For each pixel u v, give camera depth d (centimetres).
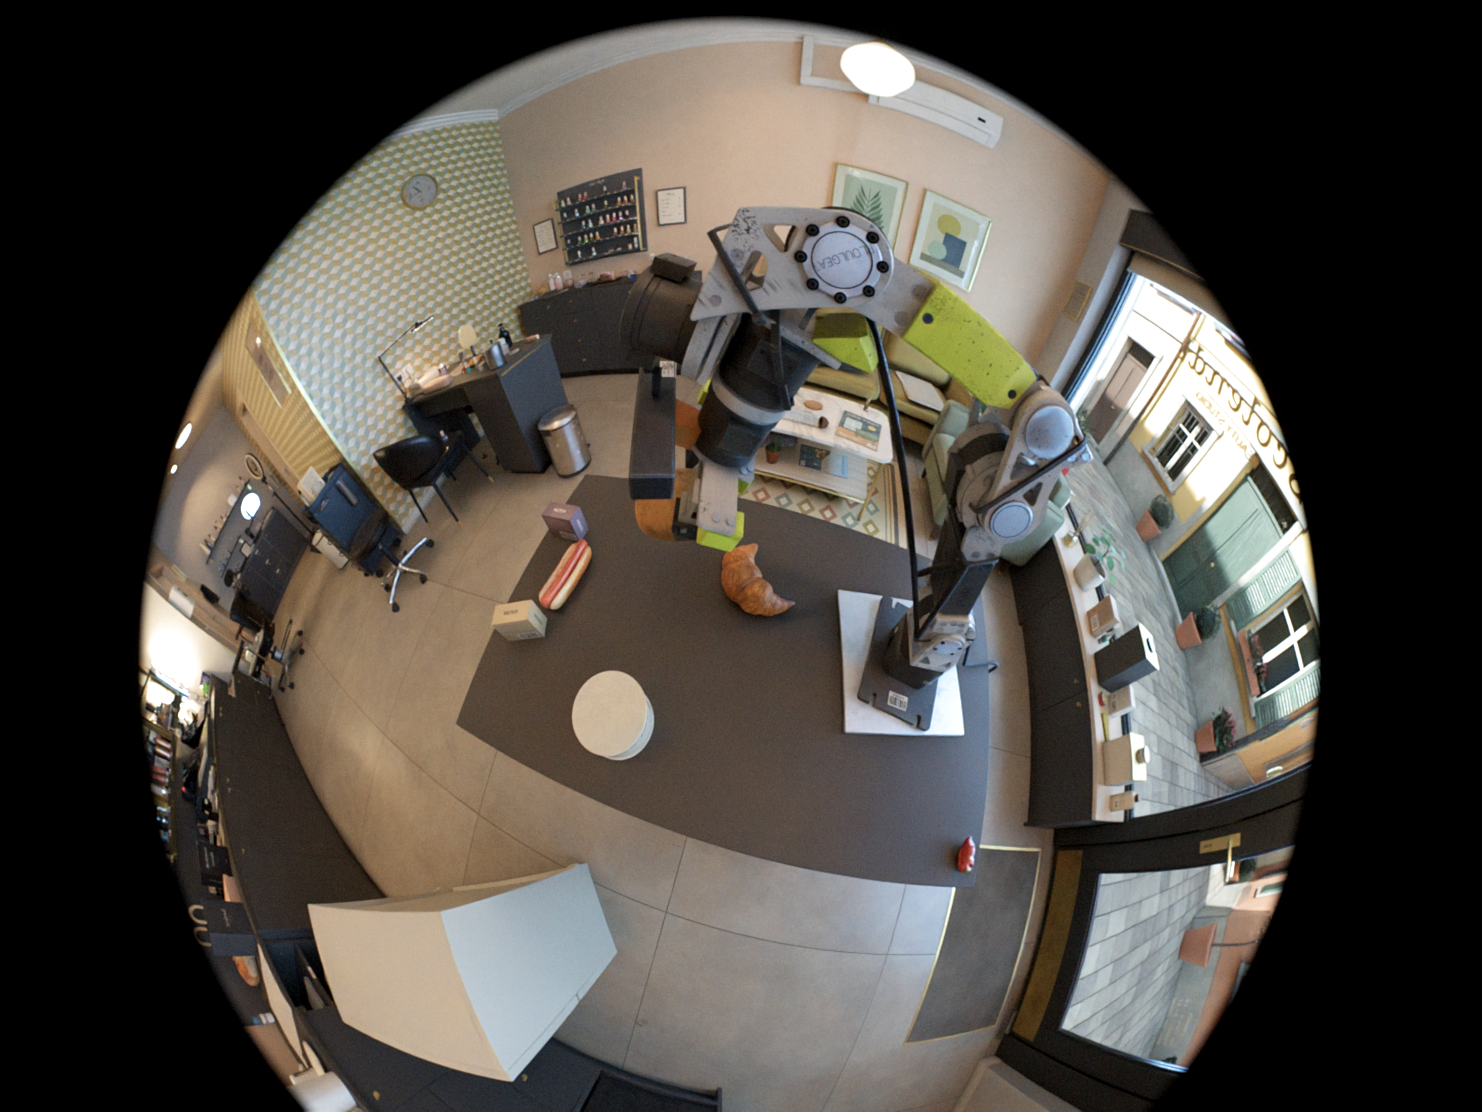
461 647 134.4
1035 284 69.6
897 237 94.8
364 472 109.5
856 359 13.0
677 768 43.0
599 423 198.1
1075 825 85.1
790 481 157.2
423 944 31.0
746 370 15.3
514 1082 39.9
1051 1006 52.2
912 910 99.2
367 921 29.1
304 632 136.2
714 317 12.0
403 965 27.7
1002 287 88.5
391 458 98.3
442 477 181.6
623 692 41.2
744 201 99.2
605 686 41.4
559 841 107.4
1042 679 120.3
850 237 6.7
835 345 12.6
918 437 174.5
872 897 102.2
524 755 42.6
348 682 123.6
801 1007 86.2
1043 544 122.1
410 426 131.9
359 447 97.3
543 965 54.0
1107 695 83.2
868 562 55.8
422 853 97.3
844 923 99.0
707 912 100.9
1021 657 139.3
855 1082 68.5
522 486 174.9
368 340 61.1
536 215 93.9
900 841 39.5
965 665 46.4
